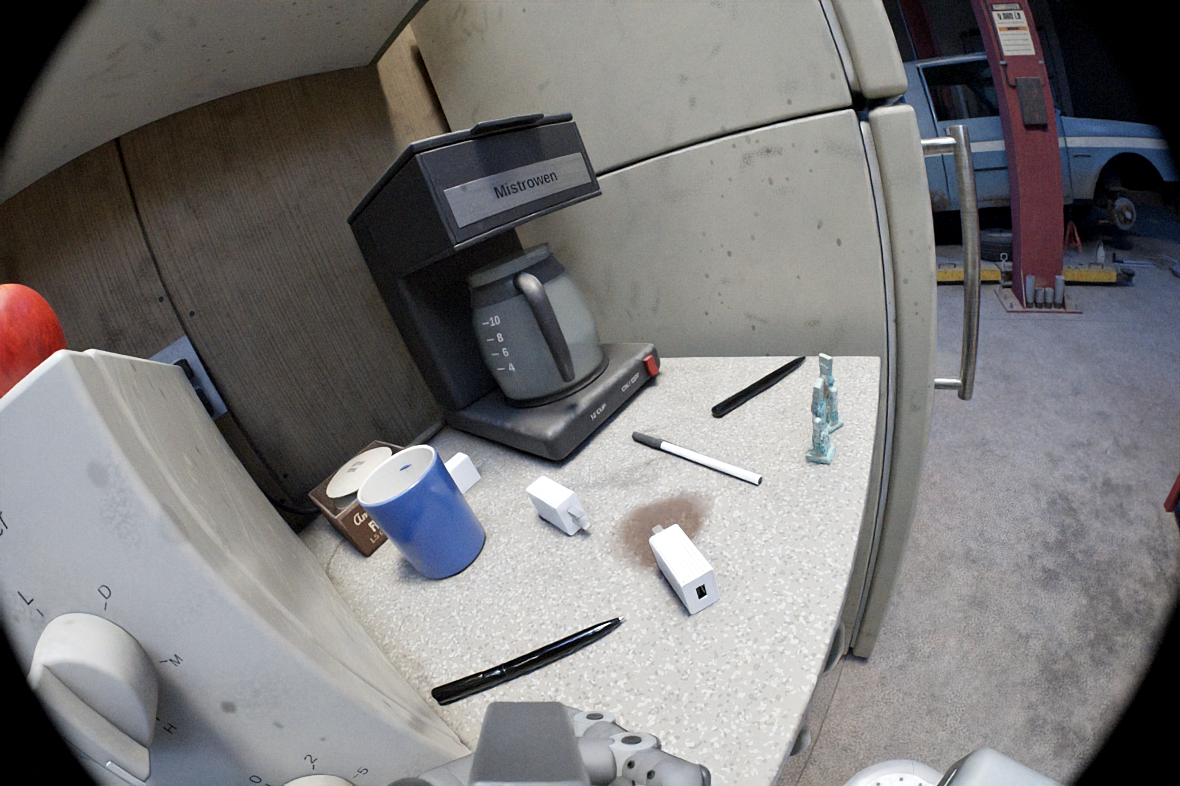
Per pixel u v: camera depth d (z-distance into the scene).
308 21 0.315
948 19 2.763
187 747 0.059
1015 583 0.665
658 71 0.394
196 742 0.062
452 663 0.243
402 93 0.566
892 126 0.289
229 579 0.089
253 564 0.125
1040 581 0.616
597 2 0.371
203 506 0.111
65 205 0.211
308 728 0.093
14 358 0.056
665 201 0.492
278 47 0.329
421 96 0.593
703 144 0.422
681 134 0.428
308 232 0.488
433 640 0.266
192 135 0.332
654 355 0.502
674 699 0.182
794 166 0.376
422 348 0.487
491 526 0.371
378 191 0.360
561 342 0.376
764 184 0.408
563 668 0.220
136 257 0.306
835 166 0.349
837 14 0.256
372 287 0.572
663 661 0.205
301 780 0.083
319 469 0.516
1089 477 0.711
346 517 0.365
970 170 0.279
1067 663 0.406
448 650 0.254
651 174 0.481
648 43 0.378
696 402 0.437
